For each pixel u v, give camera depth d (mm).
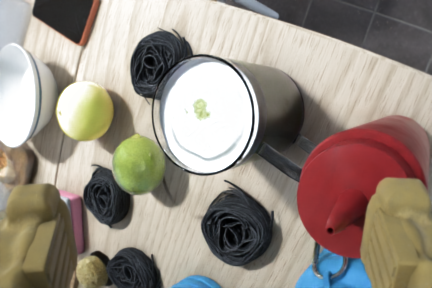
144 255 444
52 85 485
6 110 538
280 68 328
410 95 270
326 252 269
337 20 996
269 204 350
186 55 376
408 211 97
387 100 280
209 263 397
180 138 279
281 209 343
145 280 431
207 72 259
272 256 354
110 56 445
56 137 527
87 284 467
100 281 471
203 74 261
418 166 133
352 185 133
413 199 97
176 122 279
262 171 350
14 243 89
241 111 248
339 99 302
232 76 249
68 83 497
